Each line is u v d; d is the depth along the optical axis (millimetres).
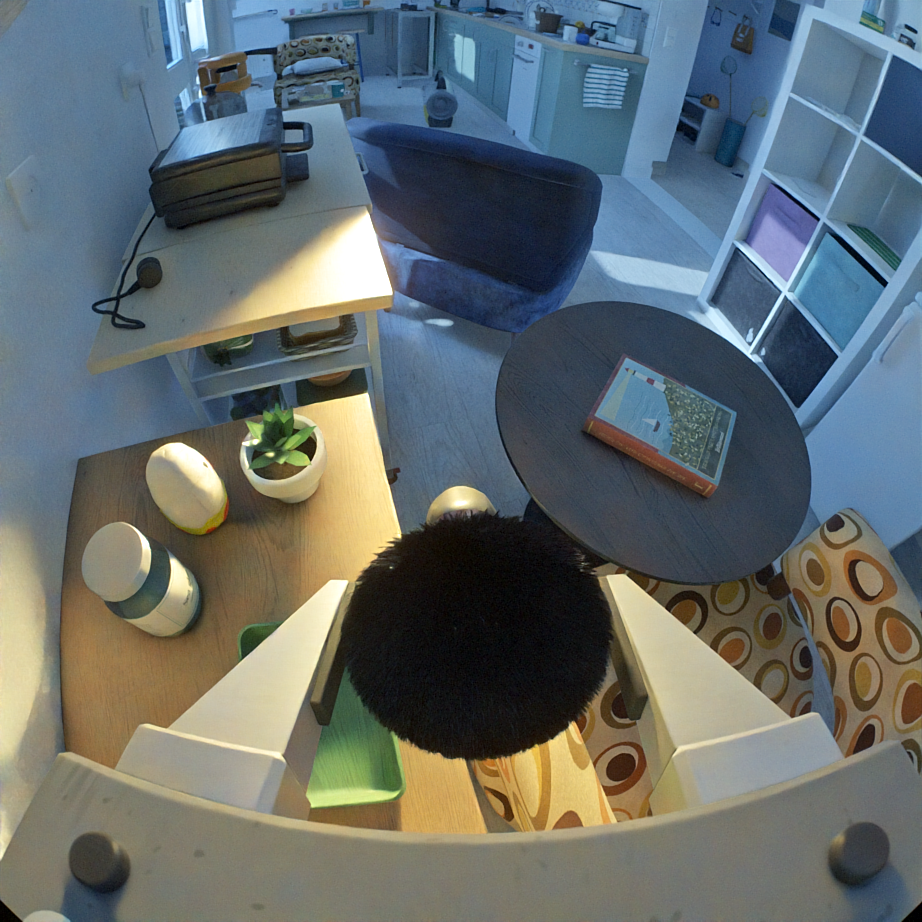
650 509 759
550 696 72
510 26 2442
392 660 71
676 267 2201
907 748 376
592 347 972
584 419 859
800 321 1487
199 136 619
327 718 69
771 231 1517
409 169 1230
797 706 669
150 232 647
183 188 581
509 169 1069
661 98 2384
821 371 1445
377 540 478
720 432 812
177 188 577
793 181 1377
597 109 2419
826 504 1314
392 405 1560
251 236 625
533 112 2627
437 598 71
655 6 1847
